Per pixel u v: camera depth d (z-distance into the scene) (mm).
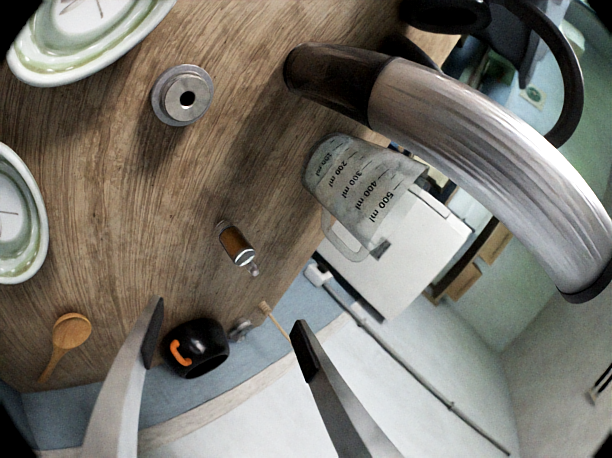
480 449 317
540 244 55
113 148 76
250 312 387
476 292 1508
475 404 571
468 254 1391
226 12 65
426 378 627
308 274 801
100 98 52
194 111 83
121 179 91
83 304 101
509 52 492
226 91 107
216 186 156
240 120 131
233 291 287
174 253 164
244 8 68
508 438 361
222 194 166
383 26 132
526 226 58
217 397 281
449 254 631
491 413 532
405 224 718
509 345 1226
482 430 394
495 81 1202
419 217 689
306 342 90
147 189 111
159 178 114
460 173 77
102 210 90
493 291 1410
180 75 70
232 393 306
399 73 75
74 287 88
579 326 488
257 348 438
